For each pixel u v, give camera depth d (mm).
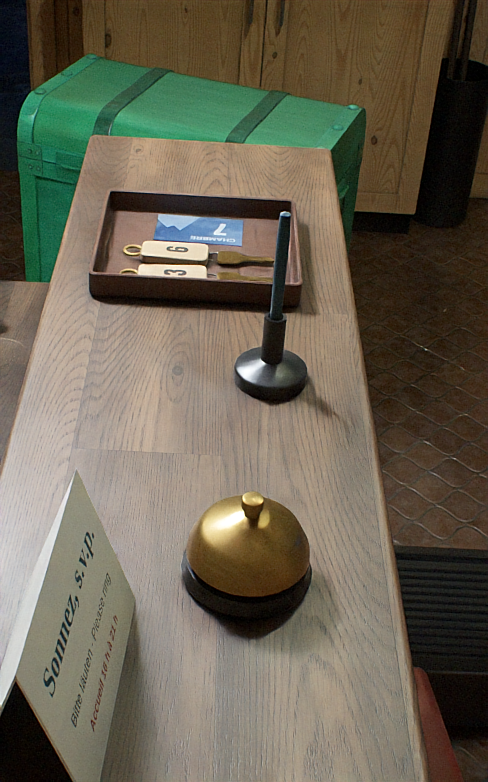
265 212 1113
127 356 909
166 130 2076
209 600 685
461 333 3010
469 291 3197
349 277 1039
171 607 690
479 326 3045
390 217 3427
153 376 889
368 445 834
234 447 822
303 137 2066
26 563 713
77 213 1107
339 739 618
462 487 2488
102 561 648
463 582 2004
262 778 595
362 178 3286
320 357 926
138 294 977
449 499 2450
